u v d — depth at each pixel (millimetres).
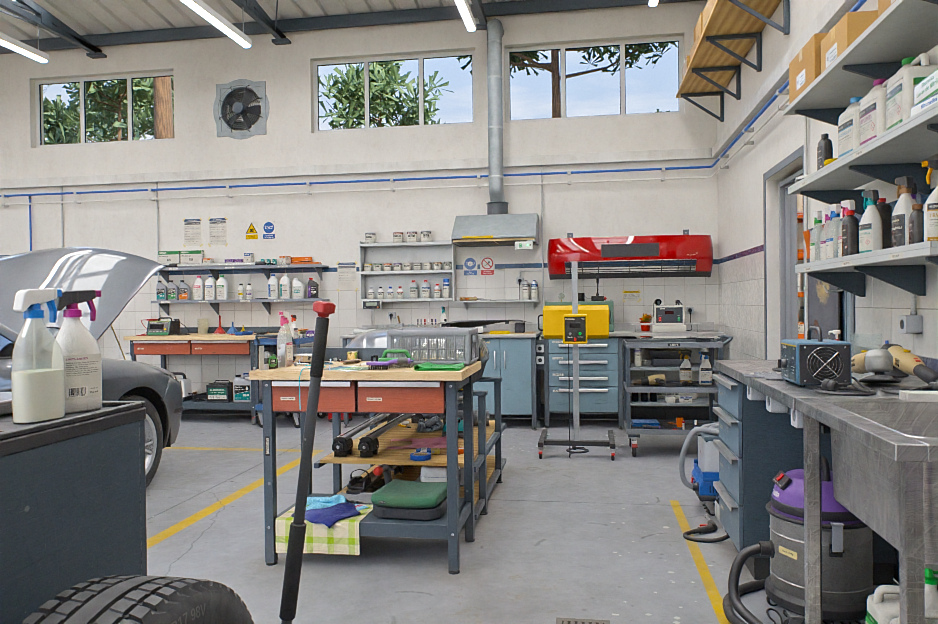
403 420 4440
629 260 6663
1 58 8124
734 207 6120
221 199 7722
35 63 8056
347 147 7491
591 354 6579
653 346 5306
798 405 2055
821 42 2894
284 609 1877
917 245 2120
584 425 6776
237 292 7706
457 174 7310
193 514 4030
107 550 1464
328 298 7544
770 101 4602
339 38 7490
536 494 4359
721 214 6718
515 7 7069
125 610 1061
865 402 1982
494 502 4195
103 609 1069
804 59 3082
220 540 3576
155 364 7869
